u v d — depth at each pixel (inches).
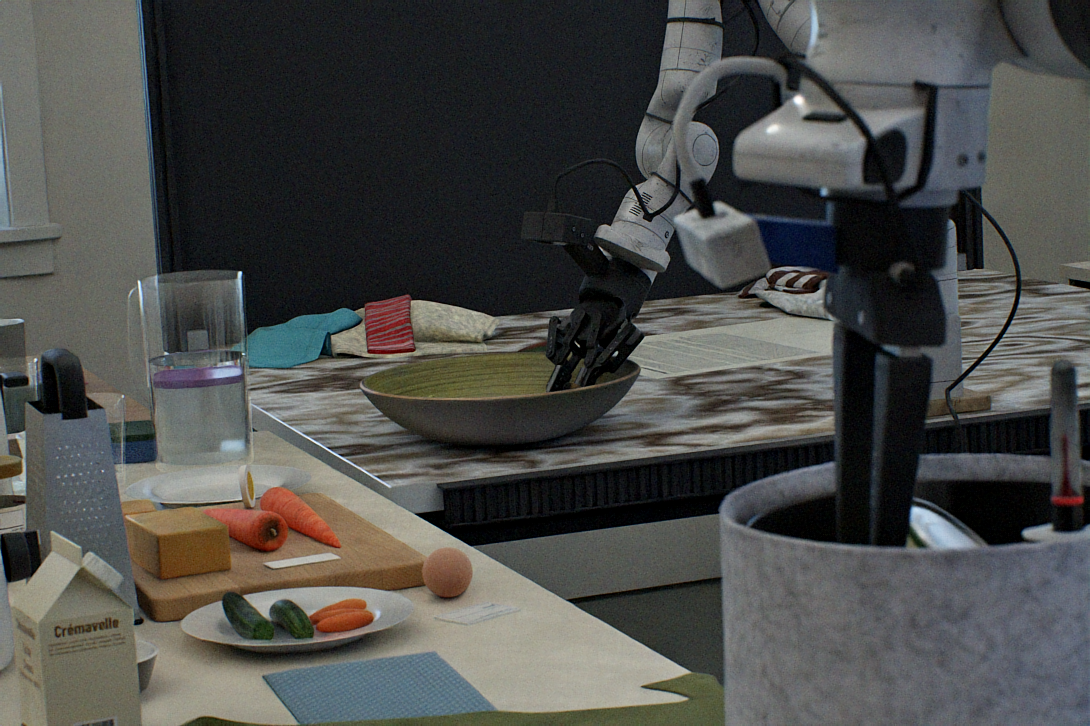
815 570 49.12
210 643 88.36
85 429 90.31
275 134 157.60
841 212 49.90
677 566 244.69
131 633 76.77
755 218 49.88
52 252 221.59
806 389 132.09
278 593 91.66
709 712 76.96
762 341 147.92
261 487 112.18
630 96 164.56
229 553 94.76
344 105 158.75
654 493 117.09
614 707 78.18
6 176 219.53
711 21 128.00
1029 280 166.15
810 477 55.80
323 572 93.62
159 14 153.31
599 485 116.19
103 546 90.75
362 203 159.86
